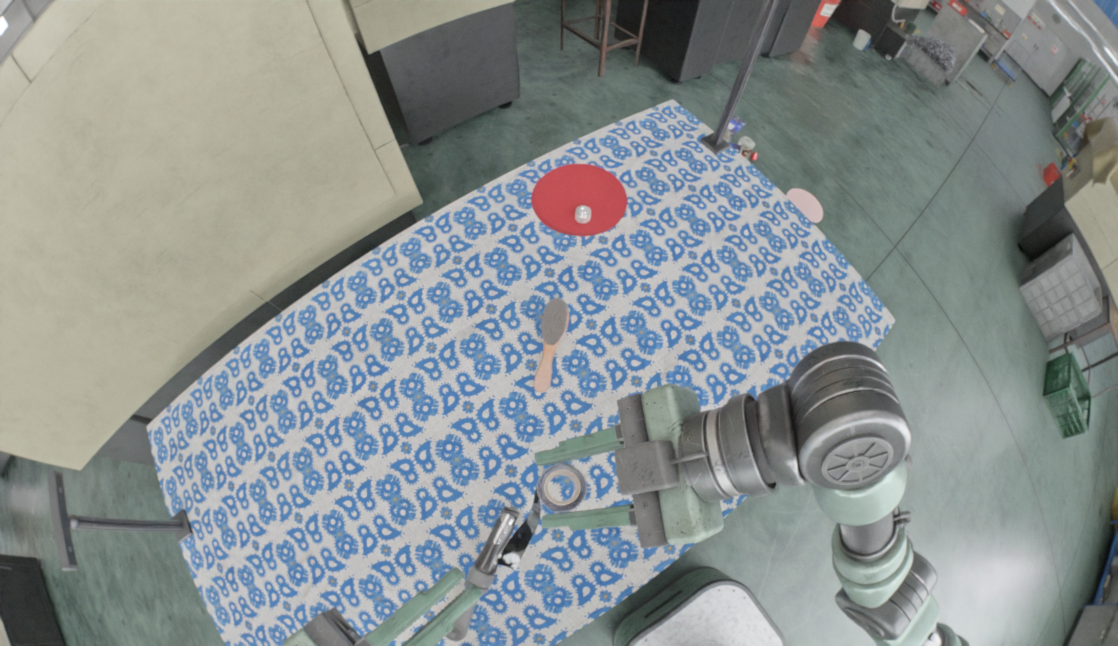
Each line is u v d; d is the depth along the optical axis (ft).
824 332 2.364
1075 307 3.791
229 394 2.141
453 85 5.250
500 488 2.011
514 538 1.054
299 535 1.844
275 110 1.609
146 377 2.152
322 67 1.598
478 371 2.250
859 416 0.528
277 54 1.367
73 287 1.214
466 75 5.224
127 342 1.815
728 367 2.273
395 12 3.659
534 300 2.419
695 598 2.954
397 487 1.992
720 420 0.758
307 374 2.216
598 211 2.652
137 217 1.375
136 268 1.562
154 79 0.967
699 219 2.672
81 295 1.295
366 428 2.108
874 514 0.625
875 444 0.526
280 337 2.304
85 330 1.439
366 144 2.206
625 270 2.505
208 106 1.303
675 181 2.800
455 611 0.819
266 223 2.135
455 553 1.870
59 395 1.421
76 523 0.855
